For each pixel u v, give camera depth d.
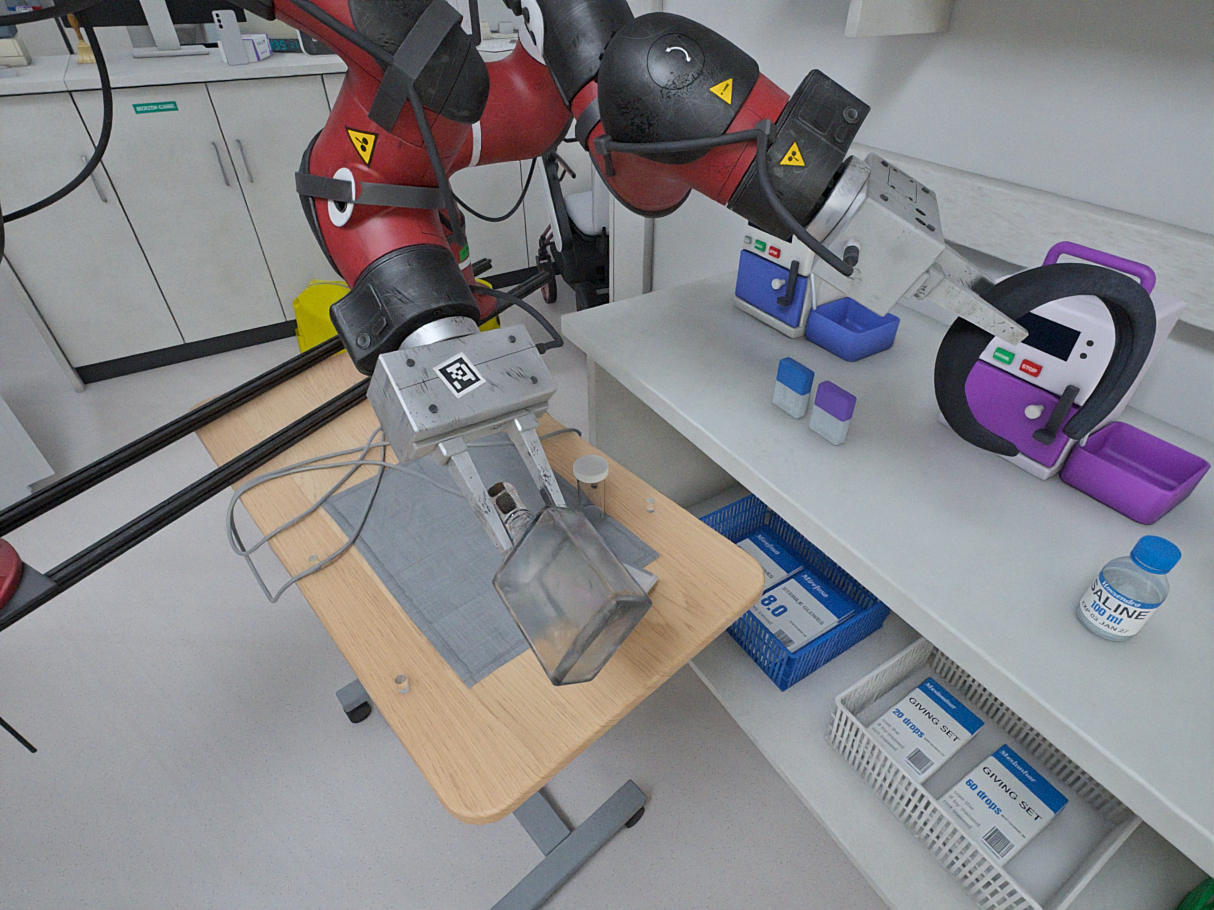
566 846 1.181
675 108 0.422
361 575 0.699
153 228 2.397
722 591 0.686
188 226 2.452
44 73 2.152
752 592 0.685
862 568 0.670
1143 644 0.584
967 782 1.013
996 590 0.633
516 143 0.953
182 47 2.600
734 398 0.902
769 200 0.387
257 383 0.967
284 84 2.380
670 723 1.466
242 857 1.242
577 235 2.770
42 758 1.390
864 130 1.105
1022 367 0.734
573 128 3.065
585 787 1.352
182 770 1.372
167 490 2.080
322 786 1.349
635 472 1.390
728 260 1.510
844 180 0.436
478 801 0.514
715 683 1.191
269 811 1.309
